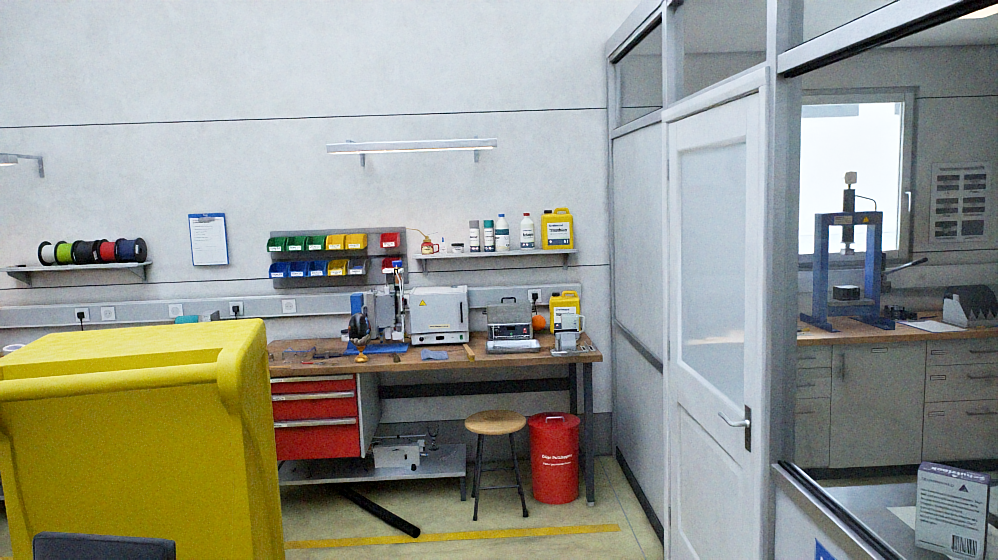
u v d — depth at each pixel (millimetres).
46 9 3969
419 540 3447
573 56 4123
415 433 4382
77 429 2203
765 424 2010
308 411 3589
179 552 2331
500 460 4428
